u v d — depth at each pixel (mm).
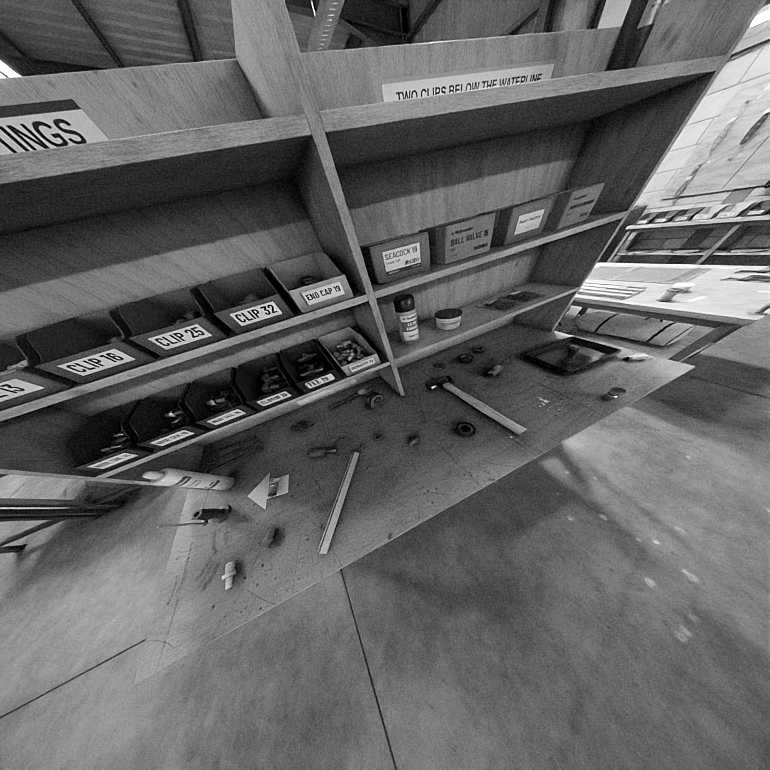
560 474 1158
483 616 821
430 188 484
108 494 1494
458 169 479
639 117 468
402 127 282
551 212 534
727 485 982
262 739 708
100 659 944
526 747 613
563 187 627
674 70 351
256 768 670
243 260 439
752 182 2142
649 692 640
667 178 2527
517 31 2866
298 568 444
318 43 1595
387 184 445
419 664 763
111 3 3404
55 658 977
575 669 694
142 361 345
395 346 678
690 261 2749
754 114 1958
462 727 656
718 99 2051
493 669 725
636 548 882
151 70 262
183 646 386
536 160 537
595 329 1780
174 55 4332
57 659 973
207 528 552
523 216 479
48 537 1499
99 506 1492
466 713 672
